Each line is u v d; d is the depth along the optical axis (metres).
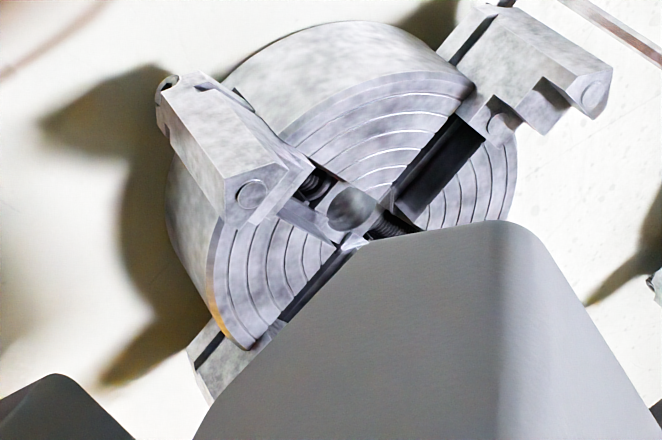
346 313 0.070
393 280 0.072
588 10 0.149
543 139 0.201
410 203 0.164
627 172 0.225
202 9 0.142
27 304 0.159
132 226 0.160
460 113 0.150
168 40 0.142
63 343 0.169
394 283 0.071
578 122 0.204
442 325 0.060
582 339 0.069
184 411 0.197
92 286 0.164
